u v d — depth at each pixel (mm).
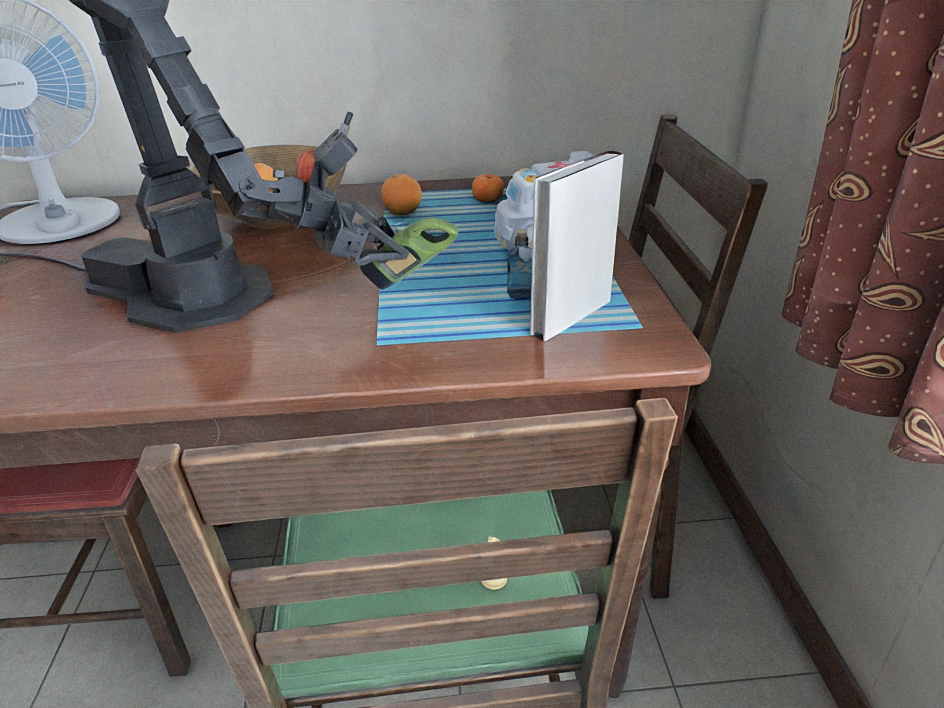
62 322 996
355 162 1485
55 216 1246
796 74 1292
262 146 1395
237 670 706
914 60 735
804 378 1333
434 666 850
